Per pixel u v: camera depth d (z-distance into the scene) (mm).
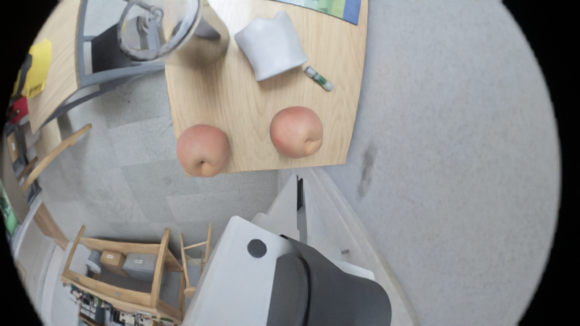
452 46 89
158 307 791
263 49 156
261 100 252
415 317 151
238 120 262
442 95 131
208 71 208
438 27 93
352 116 298
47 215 770
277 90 248
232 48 197
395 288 205
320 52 223
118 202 1072
